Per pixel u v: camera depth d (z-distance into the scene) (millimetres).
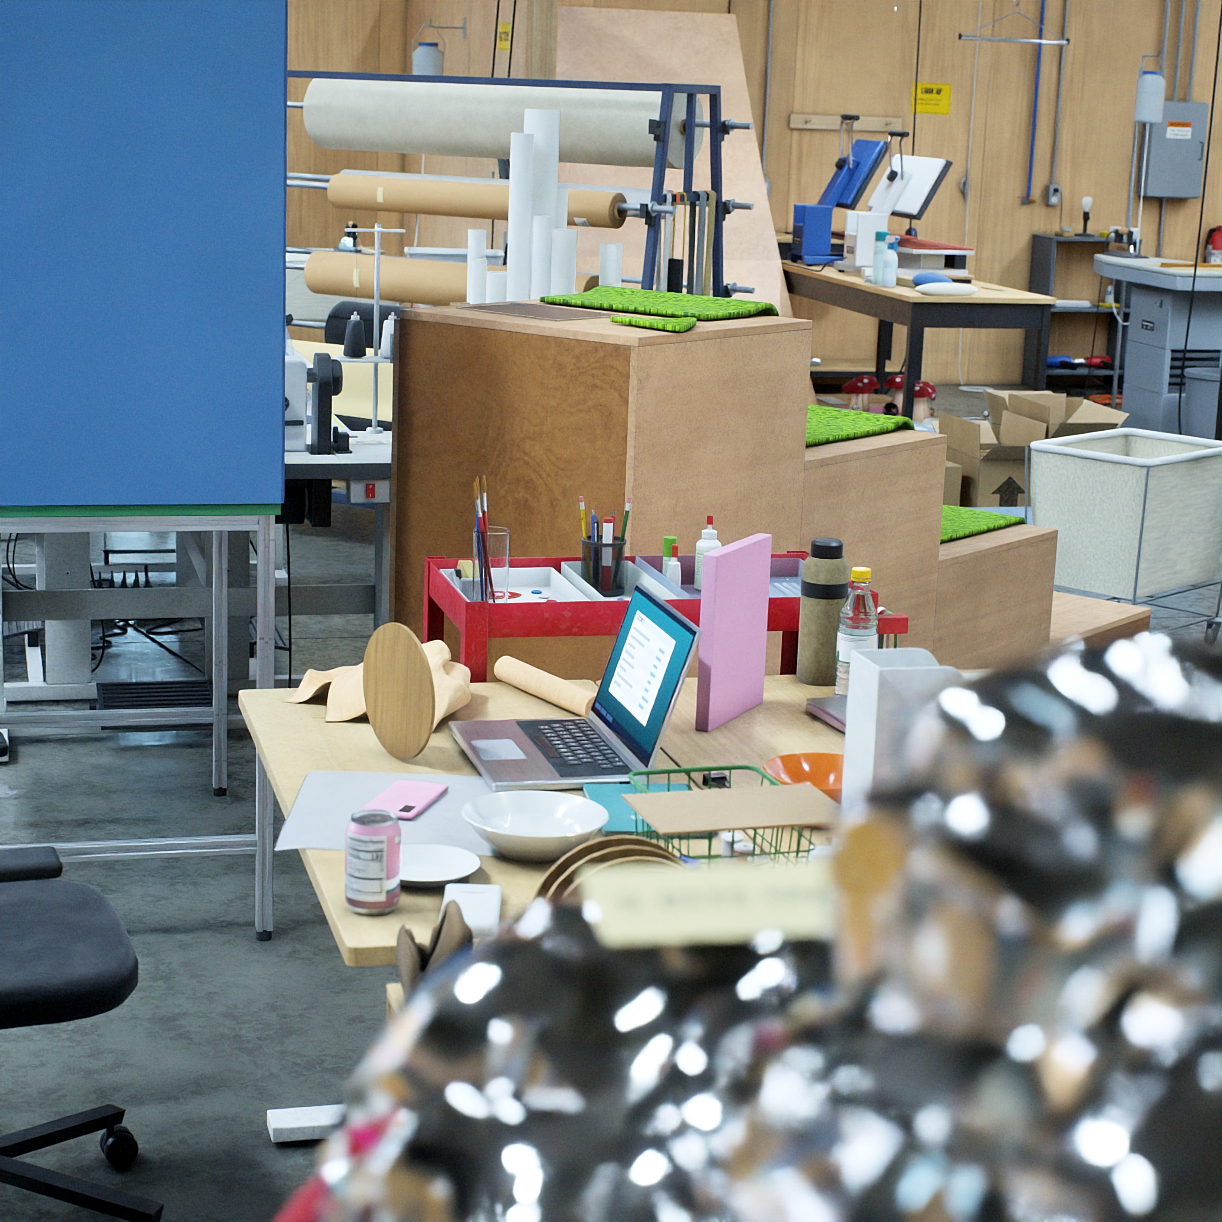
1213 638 7549
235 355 4396
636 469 4366
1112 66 14084
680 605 3948
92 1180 3648
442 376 4619
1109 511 7166
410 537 4737
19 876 3041
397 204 8404
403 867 2930
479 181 8882
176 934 4700
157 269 4326
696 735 3584
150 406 4378
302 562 8335
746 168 12114
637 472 4370
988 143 13990
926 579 5303
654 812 2785
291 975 4509
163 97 4262
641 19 12350
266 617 4545
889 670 2750
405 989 2507
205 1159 3733
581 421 4418
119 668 6766
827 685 3911
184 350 4371
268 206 4351
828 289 11279
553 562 4258
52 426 4342
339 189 8525
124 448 4383
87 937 3382
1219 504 7445
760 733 3609
